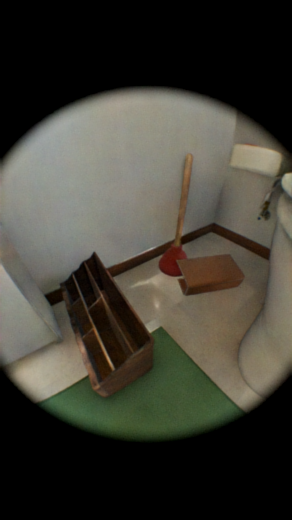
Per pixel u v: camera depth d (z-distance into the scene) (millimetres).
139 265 721
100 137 366
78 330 367
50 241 434
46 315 392
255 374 305
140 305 553
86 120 324
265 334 248
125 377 315
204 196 758
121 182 470
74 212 434
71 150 345
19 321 300
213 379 373
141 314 526
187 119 473
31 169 316
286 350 164
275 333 192
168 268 654
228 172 751
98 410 314
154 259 757
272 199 642
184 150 540
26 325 316
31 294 341
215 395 339
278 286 161
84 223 470
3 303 260
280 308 160
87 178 405
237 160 253
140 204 557
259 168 230
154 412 316
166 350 430
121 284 629
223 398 332
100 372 374
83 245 507
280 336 174
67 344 440
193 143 545
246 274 680
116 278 655
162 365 399
